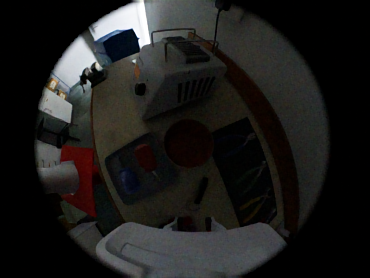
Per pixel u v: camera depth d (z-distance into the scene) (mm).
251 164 208
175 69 115
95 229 600
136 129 207
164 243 58
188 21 218
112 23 519
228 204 184
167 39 123
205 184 182
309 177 104
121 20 551
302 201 117
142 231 72
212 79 158
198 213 176
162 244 56
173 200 179
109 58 599
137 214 163
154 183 182
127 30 464
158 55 123
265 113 203
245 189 183
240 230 63
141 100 173
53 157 492
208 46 242
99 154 184
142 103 172
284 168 184
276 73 124
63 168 186
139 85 139
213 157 205
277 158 207
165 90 141
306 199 103
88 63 973
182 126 164
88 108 1099
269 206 183
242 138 221
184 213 174
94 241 448
